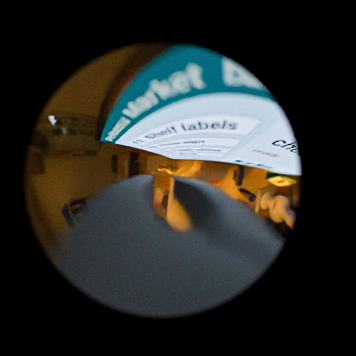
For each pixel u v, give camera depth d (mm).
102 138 69
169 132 72
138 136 84
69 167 501
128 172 698
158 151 181
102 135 61
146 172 607
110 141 87
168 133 75
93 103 72
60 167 353
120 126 53
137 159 668
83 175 747
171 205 74
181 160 405
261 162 58
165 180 496
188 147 123
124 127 56
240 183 178
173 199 68
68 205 398
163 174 498
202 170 338
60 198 356
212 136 61
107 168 1146
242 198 206
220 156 137
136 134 77
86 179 804
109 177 1212
